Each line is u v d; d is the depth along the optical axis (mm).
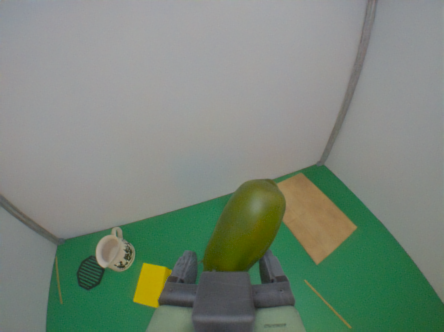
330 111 453
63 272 318
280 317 70
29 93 149
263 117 382
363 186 466
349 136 477
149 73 230
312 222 442
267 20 224
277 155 504
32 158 213
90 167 294
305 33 258
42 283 255
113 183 347
